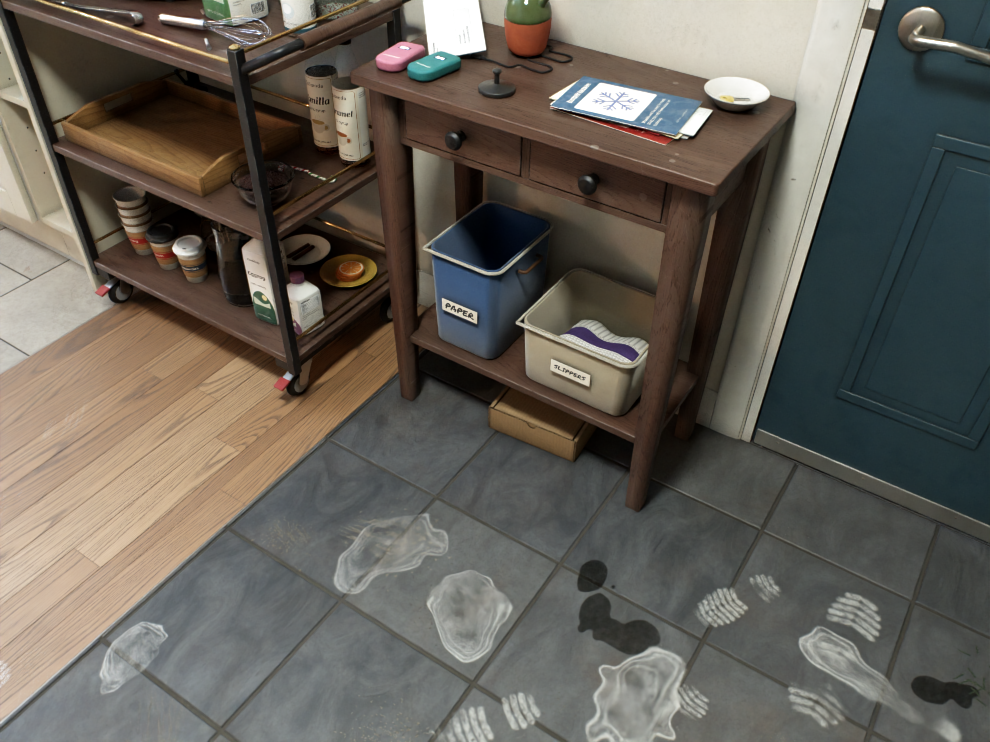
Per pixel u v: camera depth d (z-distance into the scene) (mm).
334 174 1906
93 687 1487
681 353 1922
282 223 1750
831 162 1493
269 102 2226
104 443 1920
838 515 1804
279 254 1747
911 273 1528
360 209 2261
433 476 1865
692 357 1807
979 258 1446
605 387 1688
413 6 1804
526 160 1455
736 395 1892
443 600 1631
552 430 1884
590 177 1368
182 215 2375
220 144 1984
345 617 1600
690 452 1932
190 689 1487
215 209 1786
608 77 1517
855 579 1684
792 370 1786
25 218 2322
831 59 1392
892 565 1711
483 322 1783
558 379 1754
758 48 1455
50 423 1963
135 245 2203
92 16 1639
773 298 1704
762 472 1891
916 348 1601
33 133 2201
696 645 1570
